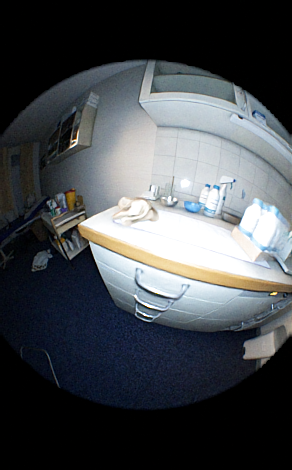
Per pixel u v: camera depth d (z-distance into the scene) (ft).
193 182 1.762
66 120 1.010
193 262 0.505
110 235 0.652
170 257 0.526
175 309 1.015
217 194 1.103
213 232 0.841
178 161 1.643
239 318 0.723
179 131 1.226
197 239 0.700
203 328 1.297
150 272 0.764
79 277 3.061
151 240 0.643
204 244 0.650
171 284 0.750
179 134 1.272
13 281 1.309
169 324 1.625
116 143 1.815
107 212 1.000
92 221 0.798
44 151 2.668
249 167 0.956
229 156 1.094
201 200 1.567
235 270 0.435
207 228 0.903
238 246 0.665
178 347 1.394
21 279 1.710
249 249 0.536
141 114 1.162
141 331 1.875
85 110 0.847
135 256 0.619
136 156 1.896
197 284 0.643
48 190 4.301
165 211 1.182
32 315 0.972
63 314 1.687
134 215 0.756
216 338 1.348
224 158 1.179
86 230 0.706
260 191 1.047
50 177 3.567
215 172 1.443
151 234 0.705
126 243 0.597
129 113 1.183
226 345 0.967
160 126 1.260
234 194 1.463
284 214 0.731
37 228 3.587
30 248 3.392
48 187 4.142
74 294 2.433
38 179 4.384
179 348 1.360
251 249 0.512
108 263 0.964
